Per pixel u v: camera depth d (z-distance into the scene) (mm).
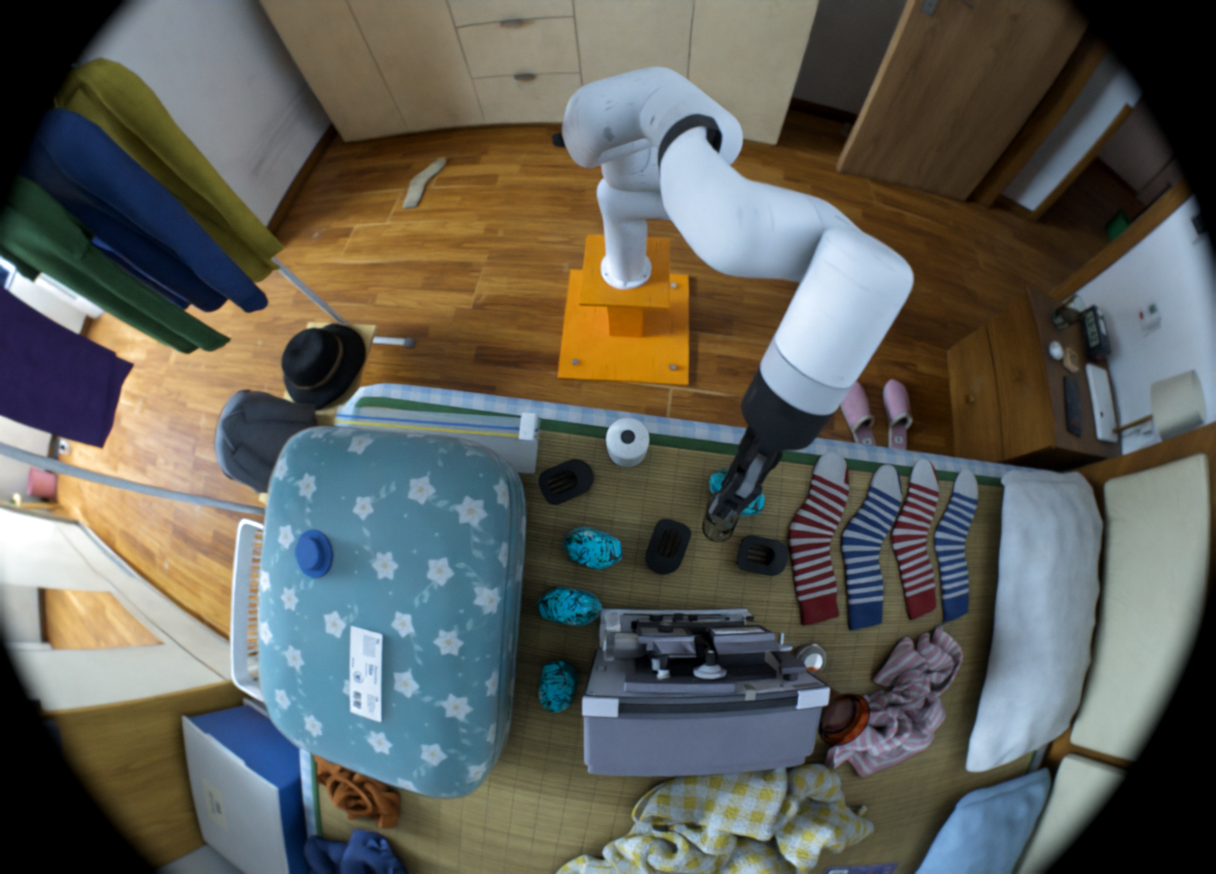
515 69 1327
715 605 677
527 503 741
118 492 1342
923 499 686
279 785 579
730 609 669
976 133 1080
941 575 647
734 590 682
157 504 1311
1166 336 451
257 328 1491
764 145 1582
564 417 781
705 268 1419
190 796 521
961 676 587
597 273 1080
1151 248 456
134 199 325
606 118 394
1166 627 266
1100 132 720
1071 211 1499
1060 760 427
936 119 1098
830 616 647
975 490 680
